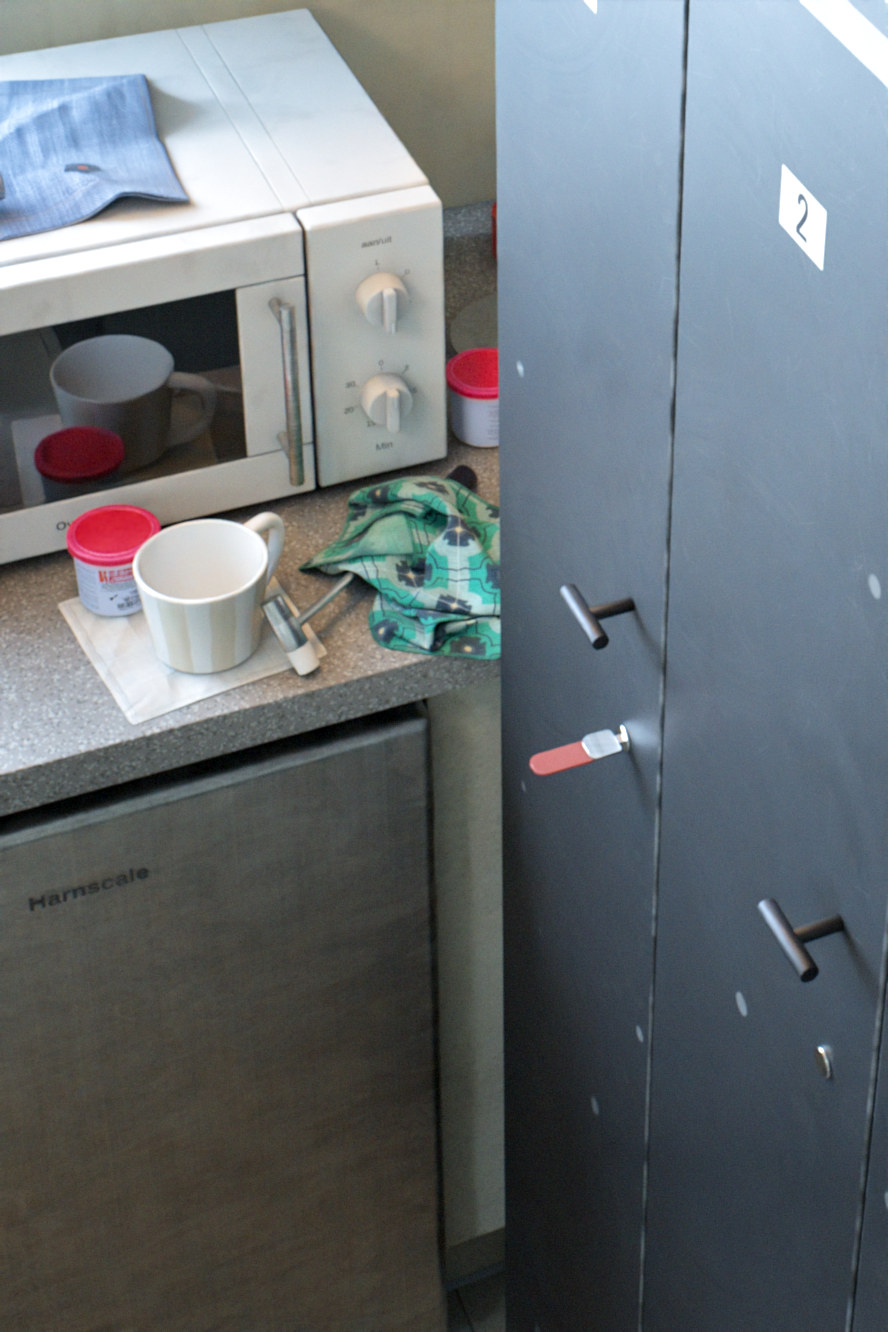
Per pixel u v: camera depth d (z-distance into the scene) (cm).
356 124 219.2
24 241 200.7
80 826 196.3
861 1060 150.4
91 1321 223.4
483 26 252.0
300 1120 223.2
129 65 224.9
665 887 176.4
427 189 211.6
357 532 214.6
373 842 211.1
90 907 200.6
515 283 180.5
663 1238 192.5
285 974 213.8
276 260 205.6
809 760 148.7
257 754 202.9
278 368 210.7
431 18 248.9
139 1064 211.1
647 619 169.2
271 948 211.6
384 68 249.2
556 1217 219.2
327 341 211.7
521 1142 225.0
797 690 148.3
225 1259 227.4
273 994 214.3
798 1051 159.4
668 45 147.1
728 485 151.8
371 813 209.4
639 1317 202.5
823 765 147.0
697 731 164.7
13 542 207.1
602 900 190.0
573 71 161.9
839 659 142.0
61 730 194.6
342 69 226.9
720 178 144.0
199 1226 223.8
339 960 215.9
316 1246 232.2
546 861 201.2
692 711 164.8
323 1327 238.1
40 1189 212.9
